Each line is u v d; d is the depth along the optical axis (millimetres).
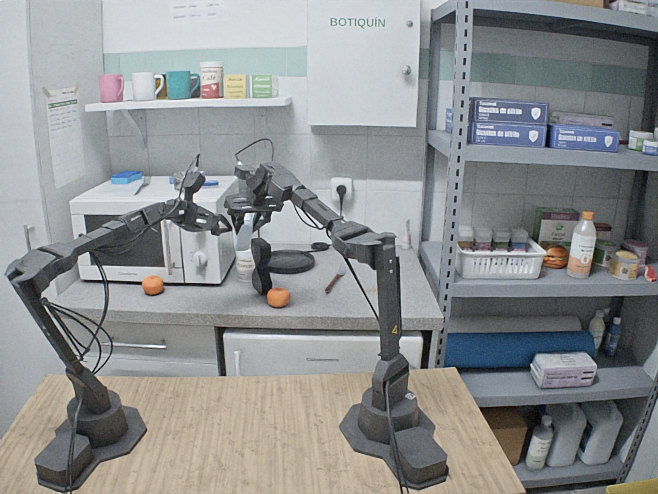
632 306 1856
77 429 976
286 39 1670
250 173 1237
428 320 1323
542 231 1754
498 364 1736
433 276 1605
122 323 1394
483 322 1866
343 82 1570
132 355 1428
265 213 1256
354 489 923
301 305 1386
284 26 1655
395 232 1886
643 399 1719
